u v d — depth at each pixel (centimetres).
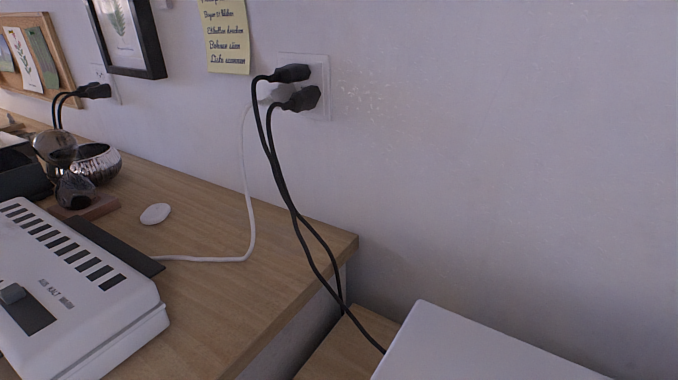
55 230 44.9
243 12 49.7
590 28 29.8
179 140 73.0
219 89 59.5
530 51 32.9
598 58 30.4
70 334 30.7
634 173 32.3
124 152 88.3
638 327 37.6
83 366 32.2
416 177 45.2
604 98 31.2
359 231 54.8
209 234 55.8
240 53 52.6
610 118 31.6
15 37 95.1
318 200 57.1
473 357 25.9
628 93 30.2
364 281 59.0
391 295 56.7
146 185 71.7
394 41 39.6
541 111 34.4
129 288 35.4
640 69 29.2
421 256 50.0
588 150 33.5
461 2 34.4
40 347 29.4
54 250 41.2
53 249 41.4
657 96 29.3
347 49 43.2
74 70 86.5
